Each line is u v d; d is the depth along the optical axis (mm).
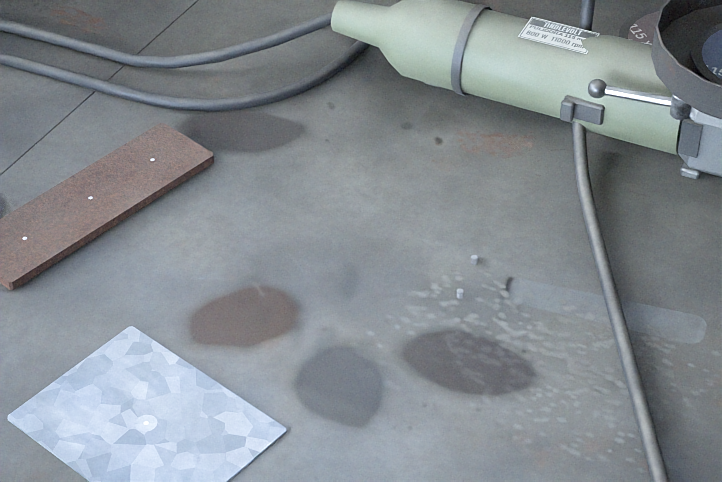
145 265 906
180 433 807
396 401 824
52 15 1105
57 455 796
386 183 960
